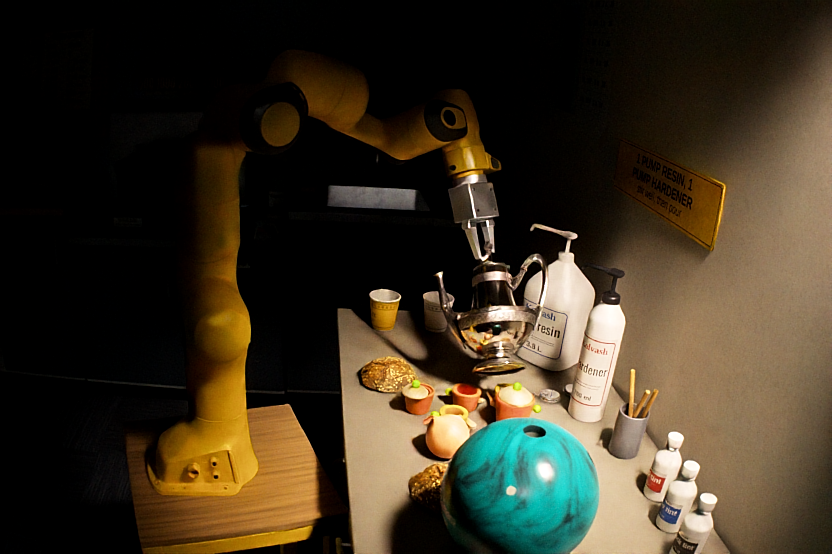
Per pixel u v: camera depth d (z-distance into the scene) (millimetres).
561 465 779
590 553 918
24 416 2414
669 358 1215
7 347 2495
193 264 1045
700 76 1103
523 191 2195
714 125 1066
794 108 833
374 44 2880
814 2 748
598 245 1582
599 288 1567
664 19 1224
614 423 1285
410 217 2565
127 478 2208
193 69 2790
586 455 823
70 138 2794
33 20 2519
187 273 1057
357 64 2903
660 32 1246
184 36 2725
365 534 929
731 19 981
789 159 855
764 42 893
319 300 2657
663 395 1227
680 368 1170
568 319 1431
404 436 1189
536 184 2063
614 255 1489
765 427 889
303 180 2982
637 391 1339
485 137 2723
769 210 911
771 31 869
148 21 2666
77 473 2162
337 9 2795
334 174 3074
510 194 2345
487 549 772
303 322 2681
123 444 2400
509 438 809
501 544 760
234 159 993
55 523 1875
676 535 896
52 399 2586
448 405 1234
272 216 2750
